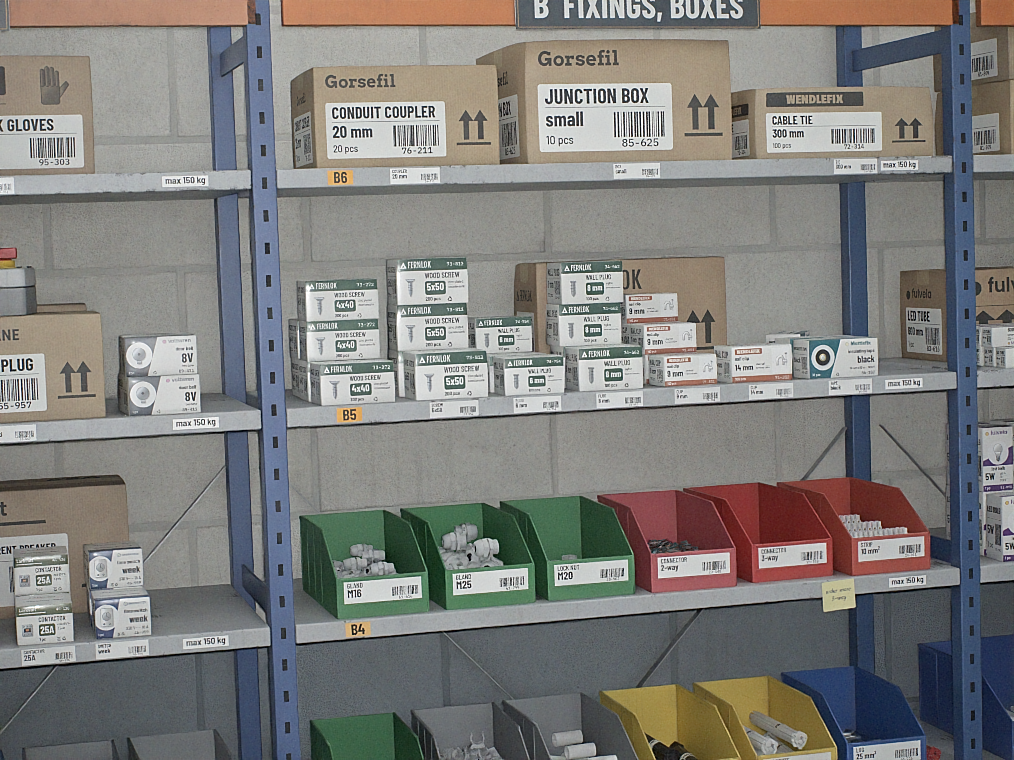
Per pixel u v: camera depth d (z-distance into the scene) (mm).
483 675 3637
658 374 3266
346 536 3408
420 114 3102
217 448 3476
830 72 3760
